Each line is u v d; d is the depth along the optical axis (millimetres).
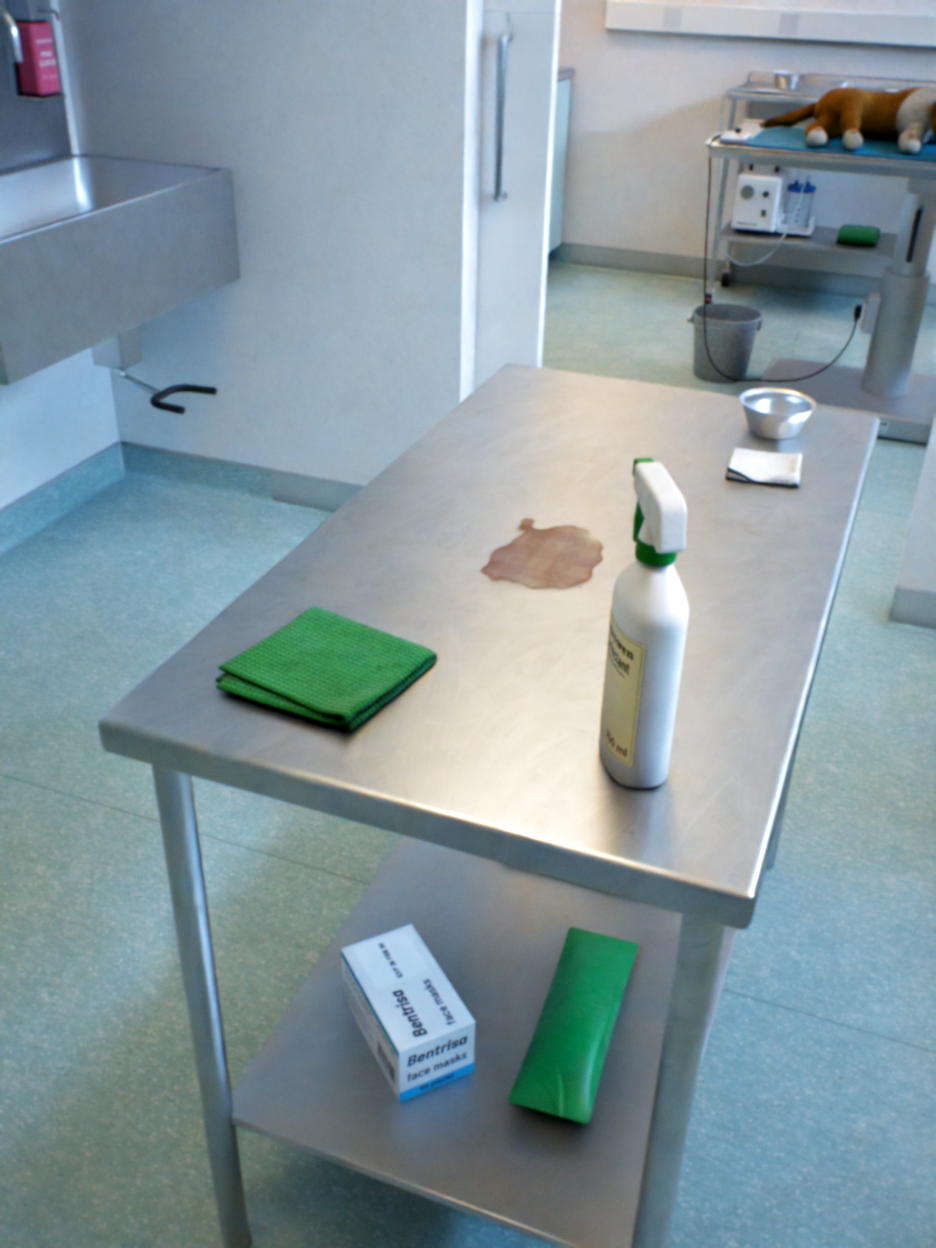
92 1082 1758
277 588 1292
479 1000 1568
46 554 3174
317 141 2900
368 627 1201
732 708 1115
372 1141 1385
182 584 3049
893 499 3590
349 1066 1474
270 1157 1658
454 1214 1592
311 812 2292
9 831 2227
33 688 2633
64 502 3394
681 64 5274
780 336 4966
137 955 1972
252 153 2978
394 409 3180
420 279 2974
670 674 949
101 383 3444
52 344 2477
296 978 1936
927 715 2616
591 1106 1404
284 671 1131
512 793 1000
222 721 1080
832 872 2179
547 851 954
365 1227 1573
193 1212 1586
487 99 2815
